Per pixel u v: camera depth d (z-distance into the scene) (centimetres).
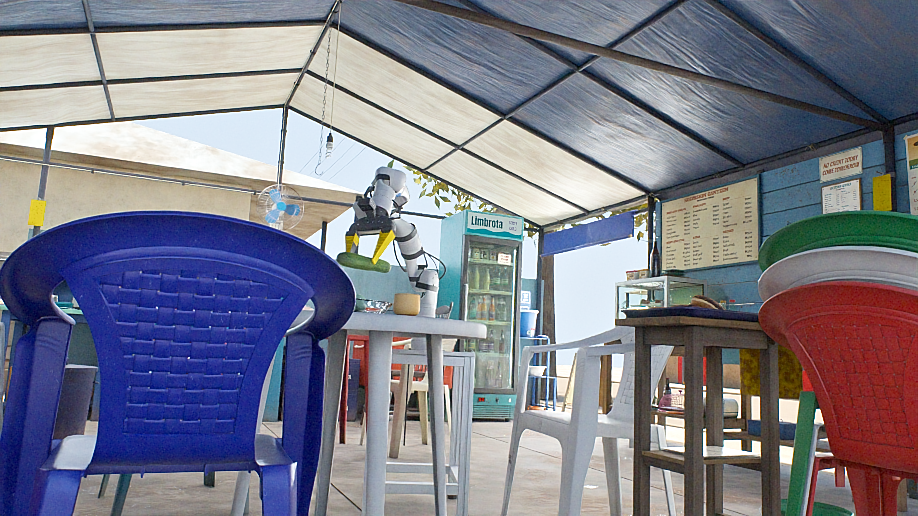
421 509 262.5
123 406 104.4
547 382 664.8
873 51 321.1
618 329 257.8
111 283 100.3
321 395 146.9
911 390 136.2
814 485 156.2
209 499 262.4
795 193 431.3
